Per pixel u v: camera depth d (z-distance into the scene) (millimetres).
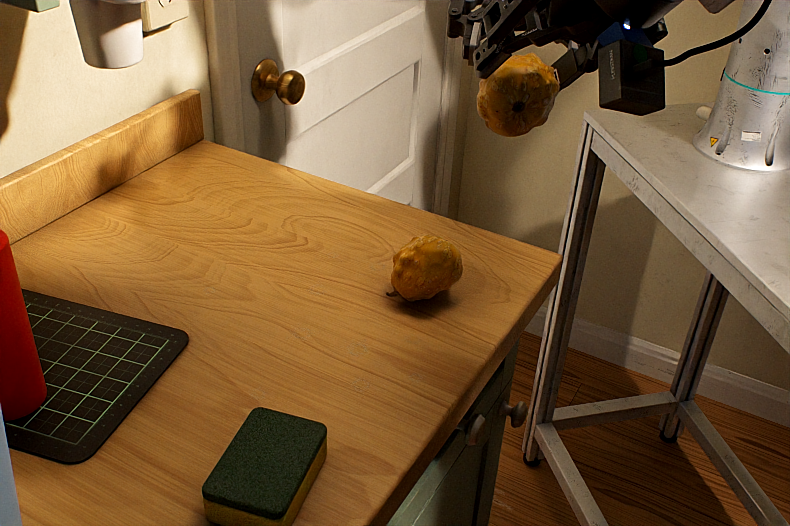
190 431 686
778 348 1949
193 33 1095
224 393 724
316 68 1390
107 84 991
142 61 1030
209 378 739
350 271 887
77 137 976
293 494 599
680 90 1775
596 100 1878
